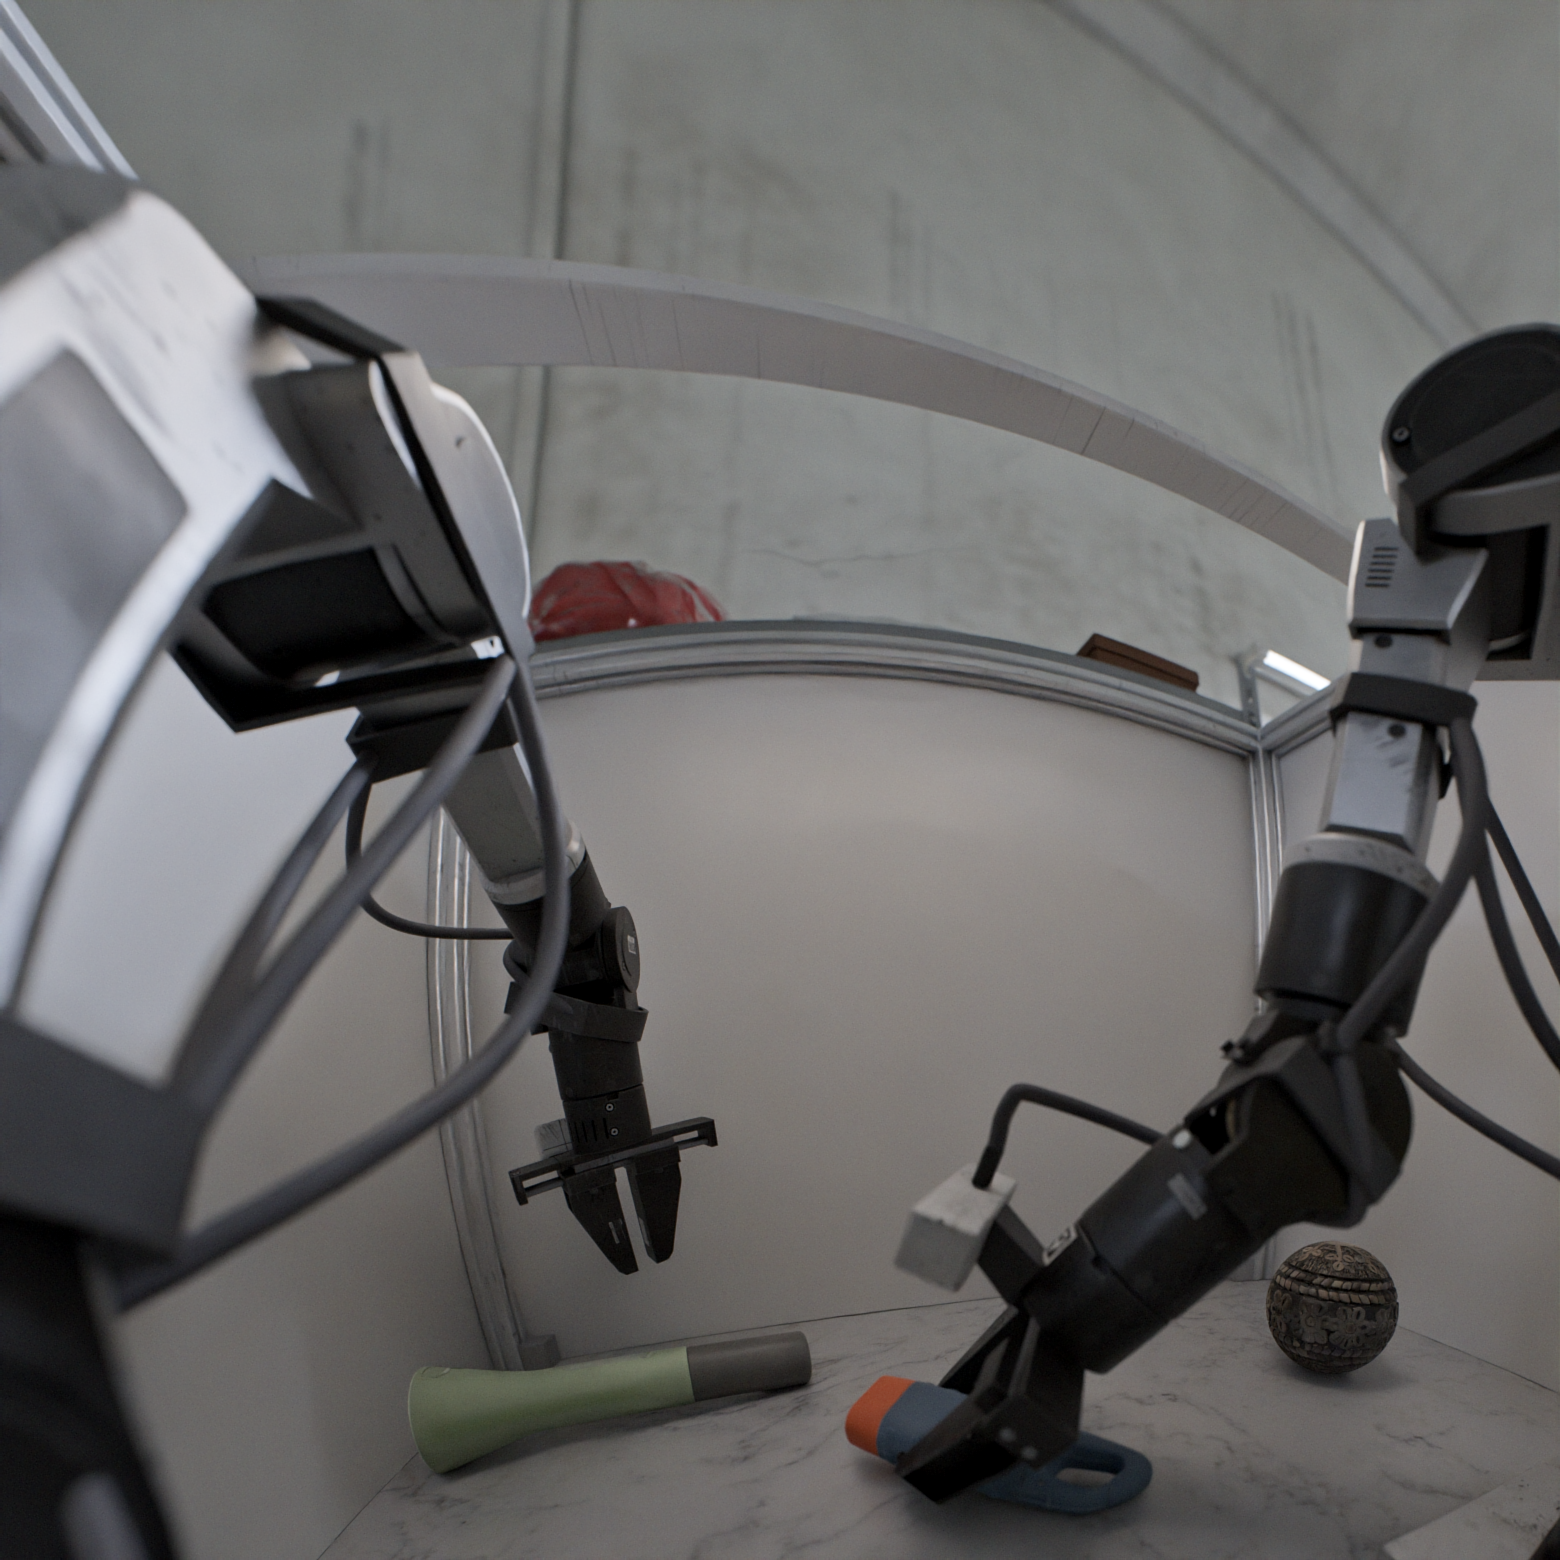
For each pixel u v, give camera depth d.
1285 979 0.156
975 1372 0.306
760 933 0.400
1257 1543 0.236
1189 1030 0.554
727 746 0.312
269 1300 0.175
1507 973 0.122
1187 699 0.476
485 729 0.063
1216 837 0.471
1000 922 0.457
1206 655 0.729
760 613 0.502
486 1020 0.343
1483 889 0.111
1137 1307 0.214
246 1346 0.158
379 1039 0.247
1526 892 0.138
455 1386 0.270
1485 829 0.088
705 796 0.329
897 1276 0.561
